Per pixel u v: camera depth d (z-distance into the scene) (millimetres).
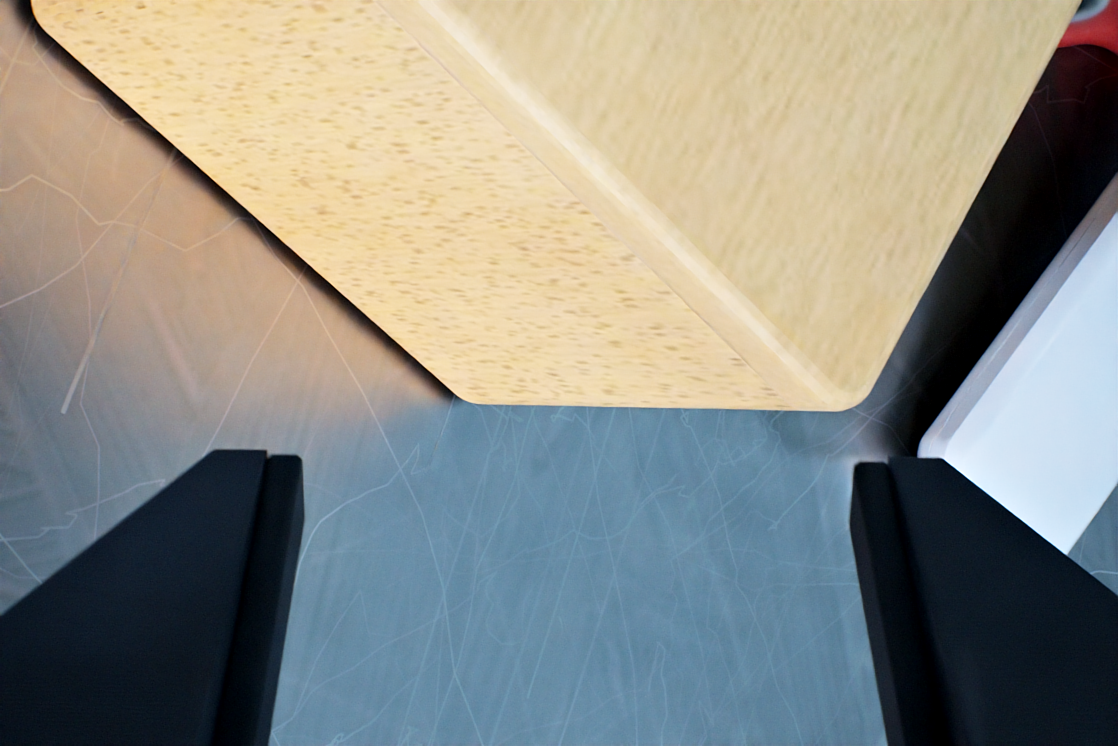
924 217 421
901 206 418
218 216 467
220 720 126
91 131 452
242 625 133
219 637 127
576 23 379
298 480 146
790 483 549
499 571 504
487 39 370
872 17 414
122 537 137
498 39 371
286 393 476
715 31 395
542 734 511
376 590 487
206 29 407
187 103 437
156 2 408
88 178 451
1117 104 608
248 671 129
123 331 456
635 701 524
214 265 466
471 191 409
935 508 142
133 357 457
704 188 394
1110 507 608
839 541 557
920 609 135
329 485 481
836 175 410
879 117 415
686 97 391
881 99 415
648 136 387
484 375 476
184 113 441
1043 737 120
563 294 425
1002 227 585
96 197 452
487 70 371
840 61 410
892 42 417
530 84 374
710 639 536
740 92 398
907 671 130
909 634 133
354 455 484
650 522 526
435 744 496
